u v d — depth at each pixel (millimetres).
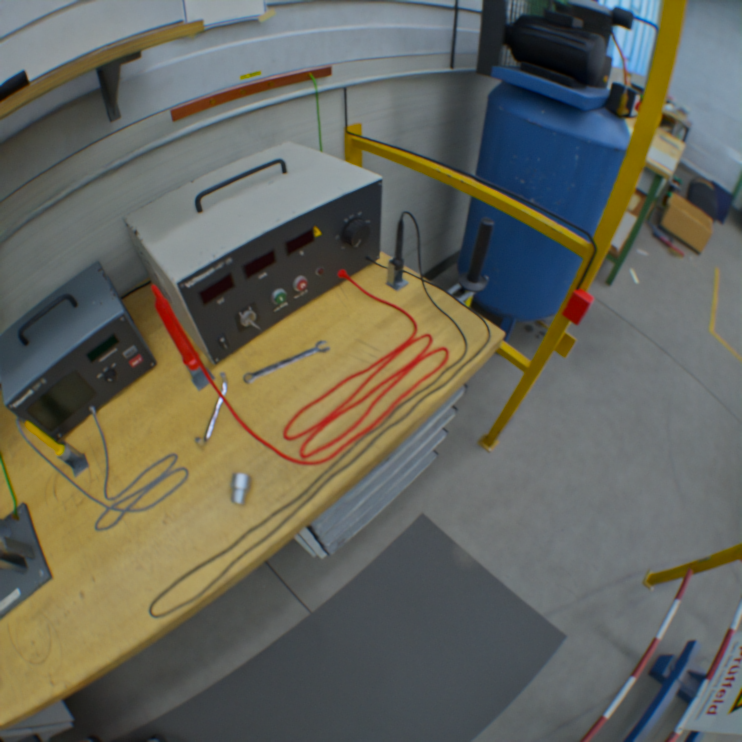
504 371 1701
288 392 653
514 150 1043
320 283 753
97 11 349
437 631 1065
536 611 1073
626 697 772
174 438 598
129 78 514
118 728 728
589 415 1547
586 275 739
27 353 505
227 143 796
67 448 516
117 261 780
